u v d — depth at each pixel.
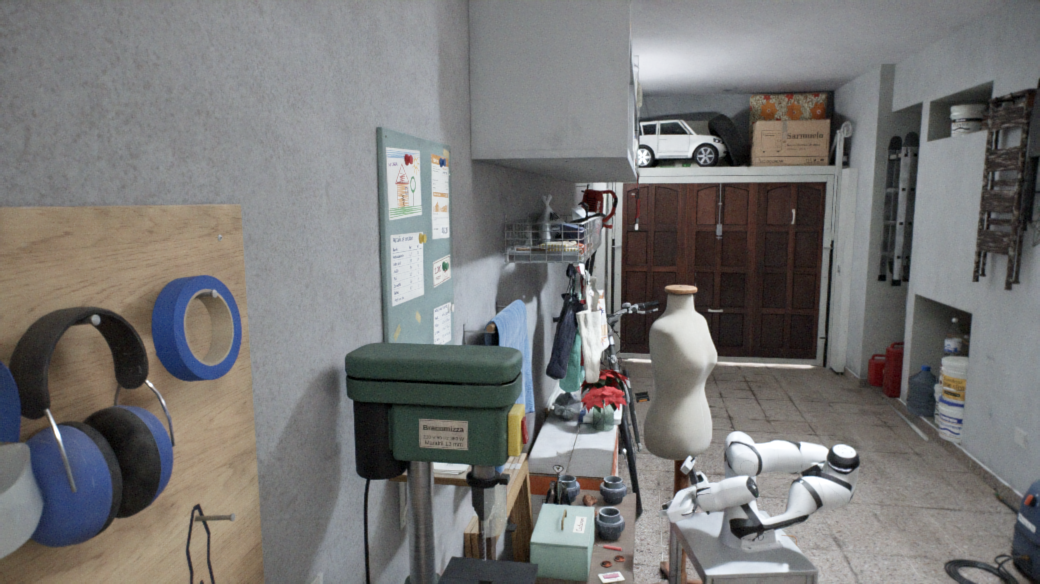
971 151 4.583
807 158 6.988
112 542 0.662
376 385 1.132
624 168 2.799
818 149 6.957
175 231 0.742
